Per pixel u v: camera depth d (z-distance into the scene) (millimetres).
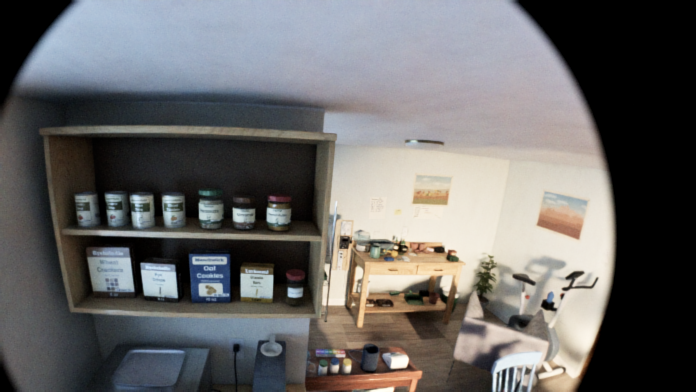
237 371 1323
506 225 3601
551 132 963
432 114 973
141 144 1007
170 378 1004
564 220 2714
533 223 3155
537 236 3092
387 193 3510
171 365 1071
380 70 545
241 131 781
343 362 1573
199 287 994
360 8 311
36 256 848
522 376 1572
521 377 1673
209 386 1184
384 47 426
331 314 3632
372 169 3412
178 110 994
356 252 3431
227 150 1040
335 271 3744
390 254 3418
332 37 405
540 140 1239
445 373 2621
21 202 772
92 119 971
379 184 3470
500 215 3715
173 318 1219
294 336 1294
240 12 336
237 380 1338
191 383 996
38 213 854
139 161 1023
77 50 431
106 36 389
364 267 3189
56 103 892
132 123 991
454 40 365
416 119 1121
